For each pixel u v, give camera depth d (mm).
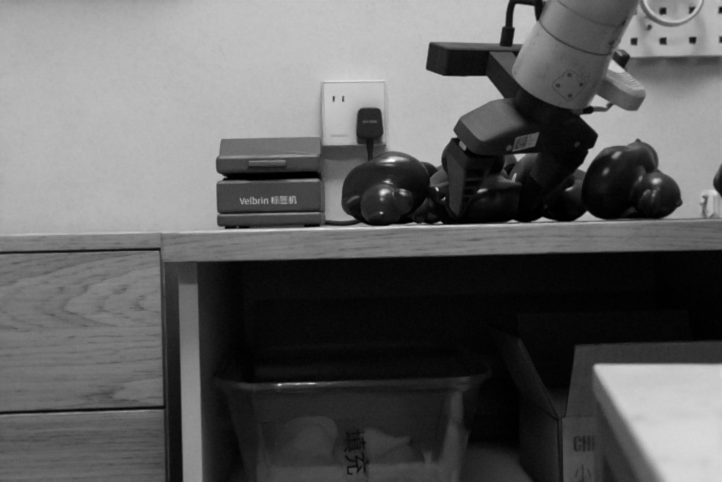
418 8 1402
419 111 1404
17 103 1381
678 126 1420
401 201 1000
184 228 1393
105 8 1384
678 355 888
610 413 486
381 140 1370
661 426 408
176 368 1051
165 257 827
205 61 1391
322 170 1264
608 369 563
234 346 1215
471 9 1405
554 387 1086
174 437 1026
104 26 1384
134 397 968
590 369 890
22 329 962
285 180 1177
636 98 895
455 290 1387
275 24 1394
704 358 892
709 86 1421
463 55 928
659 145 1420
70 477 966
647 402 461
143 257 966
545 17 853
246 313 1375
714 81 1421
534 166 987
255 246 830
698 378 526
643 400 467
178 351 1068
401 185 1028
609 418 491
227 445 1096
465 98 1407
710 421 416
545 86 863
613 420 472
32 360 963
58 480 966
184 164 1392
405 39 1402
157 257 966
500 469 1086
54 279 963
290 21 1395
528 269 1390
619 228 842
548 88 863
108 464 968
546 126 900
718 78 1422
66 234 962
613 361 887
